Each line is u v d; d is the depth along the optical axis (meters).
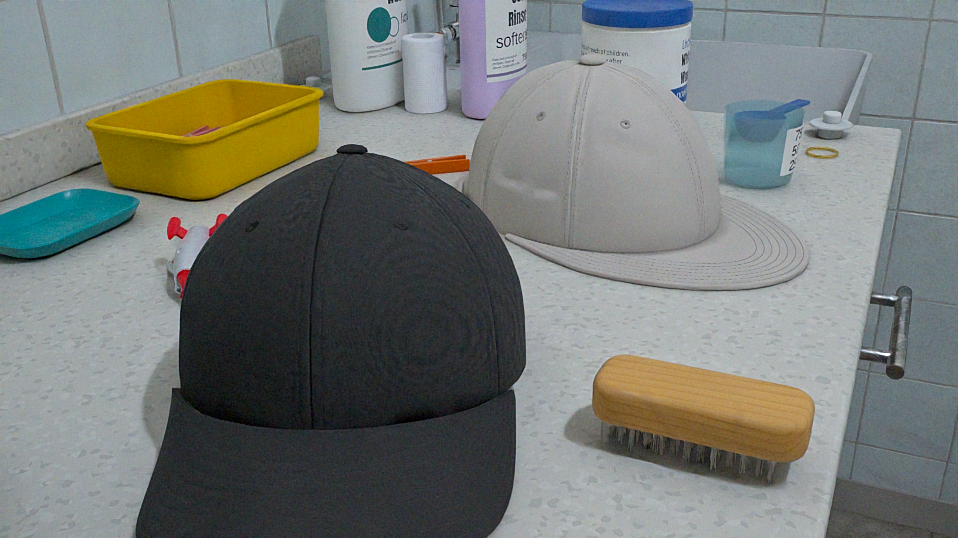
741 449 0.398
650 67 0.844
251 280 0.385
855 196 0.726
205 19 0.954
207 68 0.968
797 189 0.743
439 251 0.406
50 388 0.492
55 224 0.700
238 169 0.766
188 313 0.413
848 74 1.420
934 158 1.467
